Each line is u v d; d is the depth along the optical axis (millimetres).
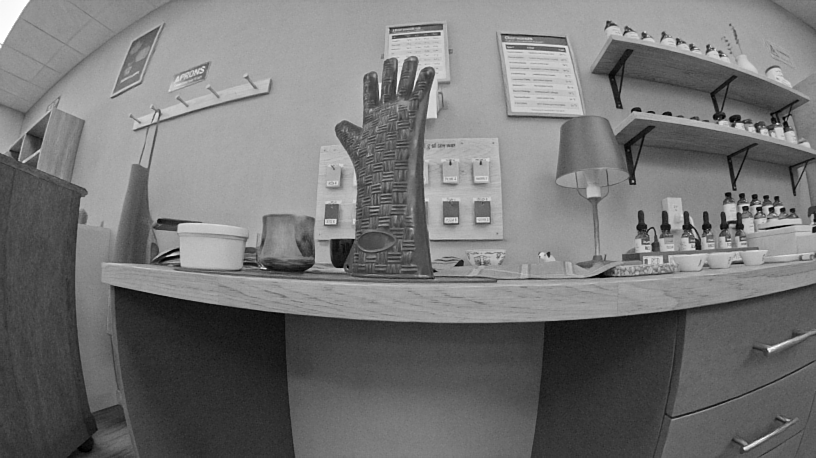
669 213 857
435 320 307
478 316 301
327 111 1128
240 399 752
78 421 658
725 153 838
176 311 571
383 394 979
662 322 328
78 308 1030
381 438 960
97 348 1109
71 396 665
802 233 315
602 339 513
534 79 1015
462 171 1008
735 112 863
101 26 1445
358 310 320
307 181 1106
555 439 676
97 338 1123
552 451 677
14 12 722
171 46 1380
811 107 613
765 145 671
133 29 1540
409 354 983
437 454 924
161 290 366
